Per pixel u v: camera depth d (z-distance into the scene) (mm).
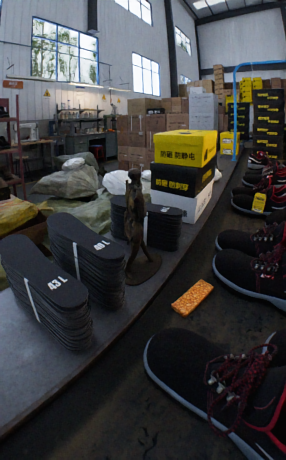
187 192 707
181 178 721
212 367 157
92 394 171
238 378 119
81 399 162
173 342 217
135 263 512
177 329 243
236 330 255
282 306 254
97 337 285
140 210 453
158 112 3435
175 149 739
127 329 307
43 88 4610
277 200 662
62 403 153
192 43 13378
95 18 5475
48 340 270
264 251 398
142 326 307
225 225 669
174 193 746
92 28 5362
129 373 208
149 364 198
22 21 3980
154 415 135
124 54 7028
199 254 528
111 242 393
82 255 383
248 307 302
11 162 2383
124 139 3936
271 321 248
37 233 1245
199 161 683
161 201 799
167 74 9896
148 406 149
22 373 193
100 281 351
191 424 115
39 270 318
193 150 694
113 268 340
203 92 2964
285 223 384
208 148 758
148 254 507
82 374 209
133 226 464
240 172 1332
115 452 91
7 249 373
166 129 3316
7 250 369
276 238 380
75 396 166
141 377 199
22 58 4128
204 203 822
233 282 356
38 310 295
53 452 87
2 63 3780
